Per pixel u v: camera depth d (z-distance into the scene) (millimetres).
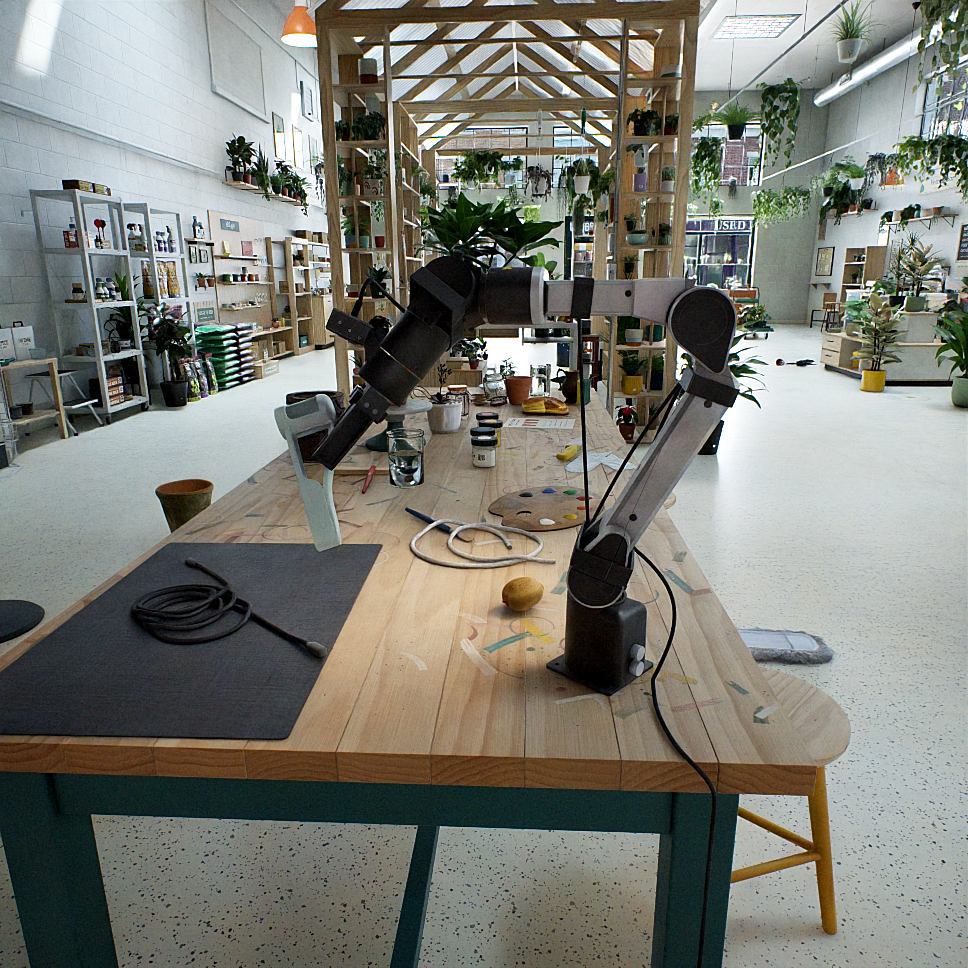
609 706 774
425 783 707
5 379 5635
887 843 1608
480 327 7300
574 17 4705
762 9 11916
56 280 6313
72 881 843
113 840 1631
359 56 5360
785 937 1382
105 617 980
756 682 818
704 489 4272
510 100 6931
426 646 902
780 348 12396
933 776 1821
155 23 7944
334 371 9755
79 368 6648
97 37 6881
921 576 3024
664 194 4962
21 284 5877
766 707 770
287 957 1348
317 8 4770
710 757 691
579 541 794
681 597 1035
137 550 3373
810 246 17977
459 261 739
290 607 1006
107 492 4293
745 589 2911
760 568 3118
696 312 687
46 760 724
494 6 4712
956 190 12017
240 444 5509
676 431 740
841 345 9133
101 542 3478
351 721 751
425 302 742
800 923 1411
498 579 1101
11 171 5752
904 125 13700
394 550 1220
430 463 1788
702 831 764
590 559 772
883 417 6379
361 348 5356
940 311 8074
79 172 6623
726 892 783
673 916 796
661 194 4963
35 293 6045
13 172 5774
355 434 767
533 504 1448
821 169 17497
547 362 10611
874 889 1488
